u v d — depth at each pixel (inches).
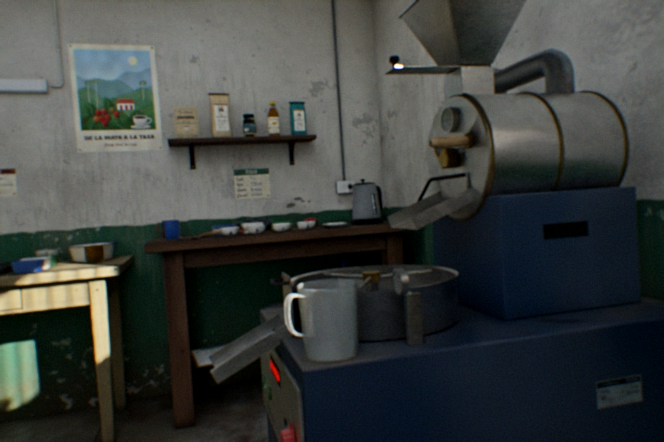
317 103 120.03
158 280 111.23
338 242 101.40
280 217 118.08
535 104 48.32
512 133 45.95
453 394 38.59
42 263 86.79
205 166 113.50
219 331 114.79
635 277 48.94
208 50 113.37
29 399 105.12
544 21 66.61
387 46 115.94
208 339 114.18
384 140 121.62
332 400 36.09
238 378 116.05
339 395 36.23
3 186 103.29
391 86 115.34
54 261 94.62
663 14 50.81
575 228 47.10
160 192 111.09
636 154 54.67
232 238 93.13
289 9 118.00
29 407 105.15
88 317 107.71
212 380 114.54
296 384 37.35
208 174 113.69
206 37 113.22
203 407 102.84
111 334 104.13
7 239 103.66
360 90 122.79
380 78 121.27
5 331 103.81
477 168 47.11
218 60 113.96
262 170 116.76
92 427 97.38
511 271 45.43
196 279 113.32
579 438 41.57
